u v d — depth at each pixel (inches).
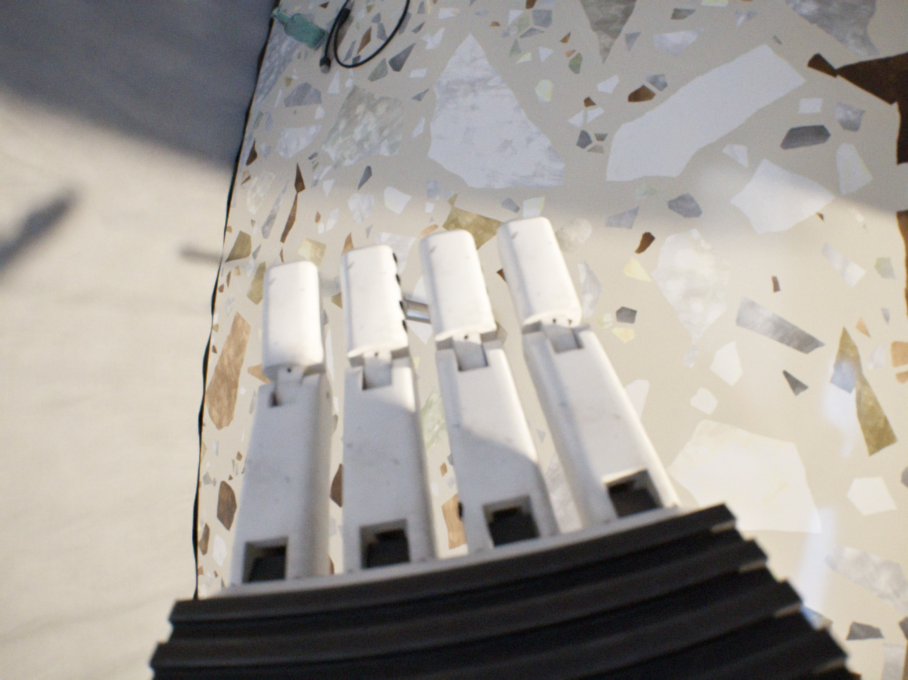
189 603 2.13
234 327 24.17
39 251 17.98
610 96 13.92
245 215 24.72
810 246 10.57
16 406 17.51
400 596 2.08
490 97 16.44
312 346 4.29
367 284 4.50
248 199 24.74
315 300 4.58
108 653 20.37
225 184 25.91
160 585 23.28
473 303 4.34
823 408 10.13
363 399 3.83
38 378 18.33
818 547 9.76
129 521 22.35
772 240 11.13
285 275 4.61
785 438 10.57
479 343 4.25
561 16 15.09
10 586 17.10
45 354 18.80
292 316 4.39
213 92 24.41
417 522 3.00
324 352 4.53
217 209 25.58
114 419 21.70
